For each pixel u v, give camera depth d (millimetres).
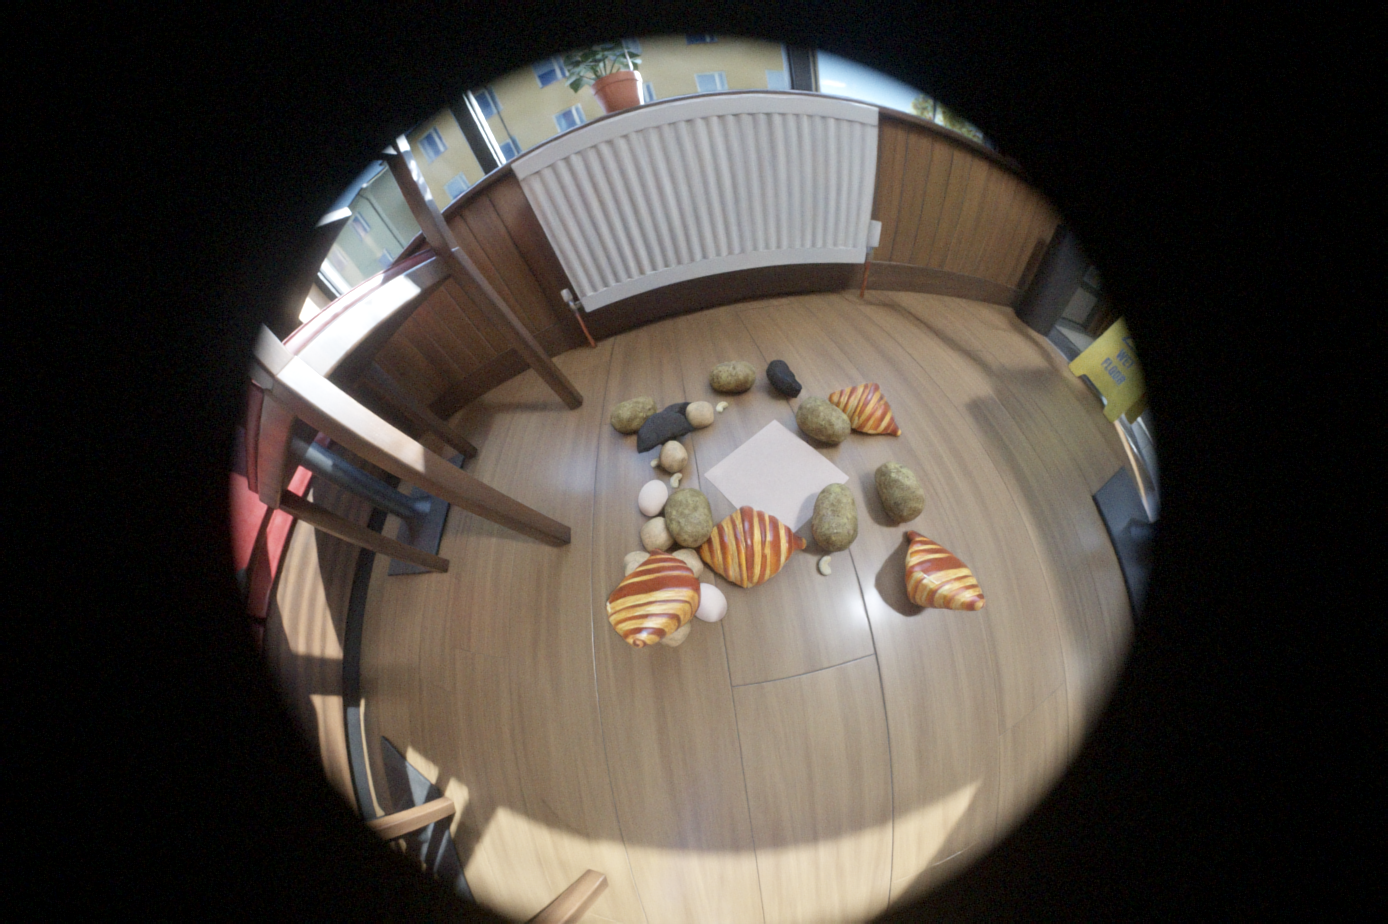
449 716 281
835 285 613
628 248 436
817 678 247
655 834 171
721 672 276
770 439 409
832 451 378
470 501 234
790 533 312
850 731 205
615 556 375
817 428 357
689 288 626
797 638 276
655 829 176
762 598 308
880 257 508
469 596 397
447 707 290
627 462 452
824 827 142
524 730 266
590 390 588
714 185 320
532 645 332
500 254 411
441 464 199
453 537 483
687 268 500
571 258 424
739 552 278
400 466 155
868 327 512
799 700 240
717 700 260
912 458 340
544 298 572
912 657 224
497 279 469
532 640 336
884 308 549
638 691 280
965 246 370
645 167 269
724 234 429
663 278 517
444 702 296
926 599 211
